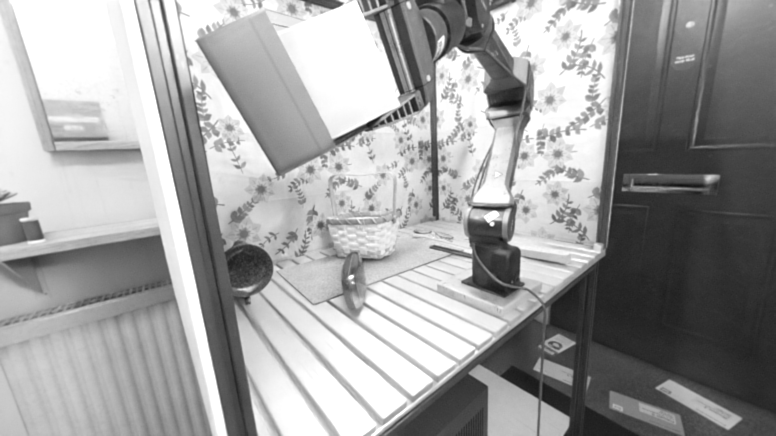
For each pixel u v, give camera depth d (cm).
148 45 16.4
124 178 83.9
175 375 90.0
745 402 122.4
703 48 113.8
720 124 113.7
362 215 90.6
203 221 19.5
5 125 70.2
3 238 63.6
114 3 21.3
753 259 113.3
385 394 35.5
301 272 74.5
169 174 17.7
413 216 116.5
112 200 83.0
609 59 71.8
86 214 80.3
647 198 134.4
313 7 81.2
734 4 106.5
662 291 136.2
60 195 76.9
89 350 77.7
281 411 34.1
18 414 77.8
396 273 70.2
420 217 119.1
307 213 87.8
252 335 49.3
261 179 78.3
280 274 74.1
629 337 149.6
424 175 117.4
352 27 18.4
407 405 35.2
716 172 116.8
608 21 70.7
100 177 81.0
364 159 98.2
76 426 78.3
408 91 29.9
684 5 115.8
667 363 139.6
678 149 123.9
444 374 38.8
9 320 71.5
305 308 58.4
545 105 84.4
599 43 72.7
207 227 19.4
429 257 79.5
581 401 88.0
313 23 17.6
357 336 47.2
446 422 67.7
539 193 90.1
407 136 109.0
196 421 95.4
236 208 75.4
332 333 50.5
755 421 114.3
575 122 79.5
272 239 82.2
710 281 123.3
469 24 34.7
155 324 85.6
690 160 121.8
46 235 72.1
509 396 103.8
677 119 122.6
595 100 75.3
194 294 19.4
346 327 49.9
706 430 111.7
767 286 111.8
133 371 84.0
